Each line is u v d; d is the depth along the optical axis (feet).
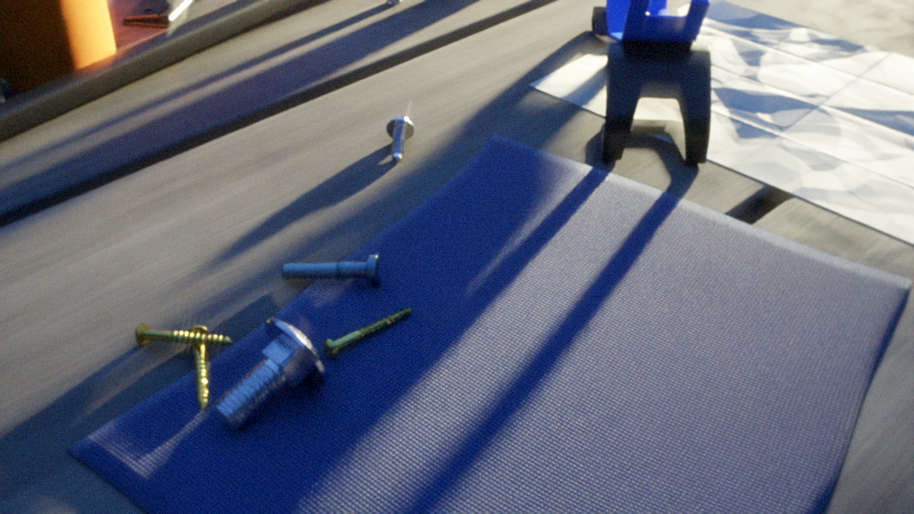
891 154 1.572
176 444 1.071
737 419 1.100
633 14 1.479
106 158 1.568
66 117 1.678
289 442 1.074
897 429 1.092
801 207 1.451
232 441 1.075
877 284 1.295
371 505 1.004
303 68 1.826
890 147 1.590
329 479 1.032
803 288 1.288
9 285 1.304
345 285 1.296
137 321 1.245
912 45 1.908
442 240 1.377
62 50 1.741
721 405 1.119
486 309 1.259
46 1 1.684
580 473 1.040
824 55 1.868
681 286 1.295
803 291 1.283
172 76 1.802
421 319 1.243
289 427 1.092
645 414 1.109
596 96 1.732
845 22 1.996
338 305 1.262
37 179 1.518
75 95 1.680
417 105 1.708
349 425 1.095
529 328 1.229
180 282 1.309
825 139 1.610
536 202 1.455
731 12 2.034
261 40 1.927
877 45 1.907
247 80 1.788
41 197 1.484
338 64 1.840
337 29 1.968
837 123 1.654
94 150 1.588
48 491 1.024
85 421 1.105
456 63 1.842
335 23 1.992
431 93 1.745
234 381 1.150
